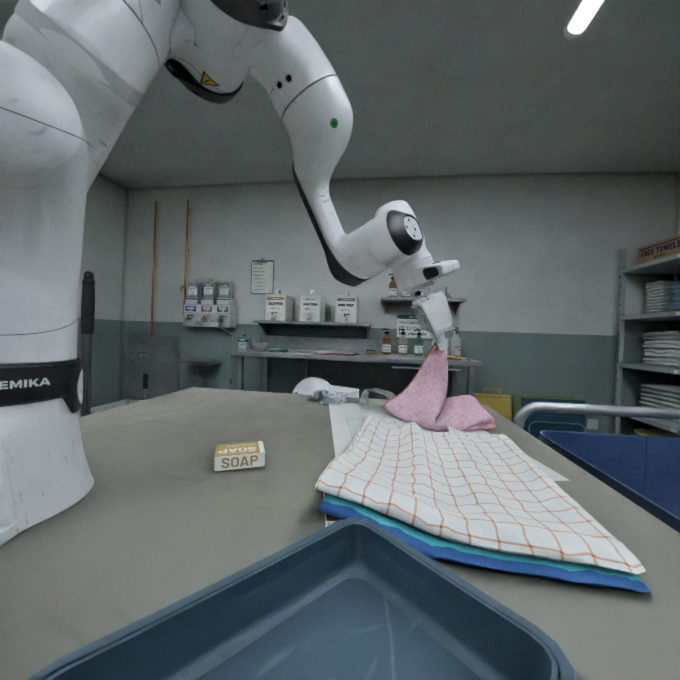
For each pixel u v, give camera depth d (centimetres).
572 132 196.5
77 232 28.3
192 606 14.8
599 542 21.8
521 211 250.7
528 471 34.7
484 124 193.7
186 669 14.3
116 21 29.1
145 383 199.1
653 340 221.7
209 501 30.4
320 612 18.0
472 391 203.3
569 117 183.3
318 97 43.5
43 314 26.7
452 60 148.9
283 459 41.4
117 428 51.2
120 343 301.2
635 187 238.4
